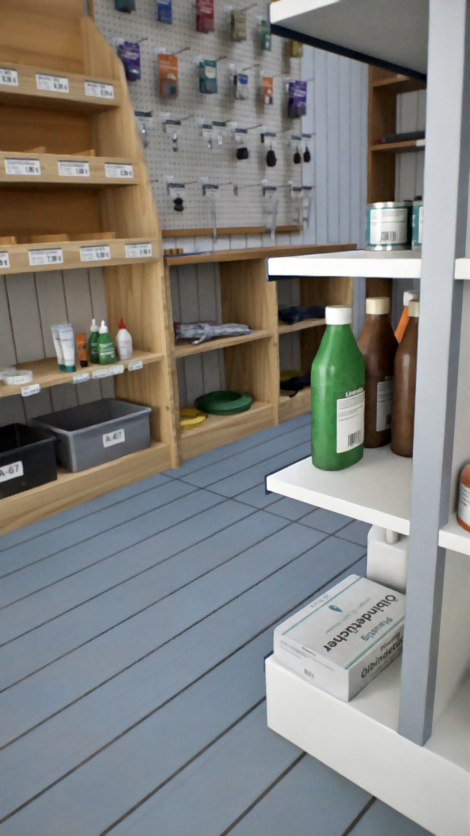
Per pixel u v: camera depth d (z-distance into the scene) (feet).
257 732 3.562
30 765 3.386
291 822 2.992
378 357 3.250
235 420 8.529
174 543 5.818
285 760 3.359
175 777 3.280
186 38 7.942
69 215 7.182
